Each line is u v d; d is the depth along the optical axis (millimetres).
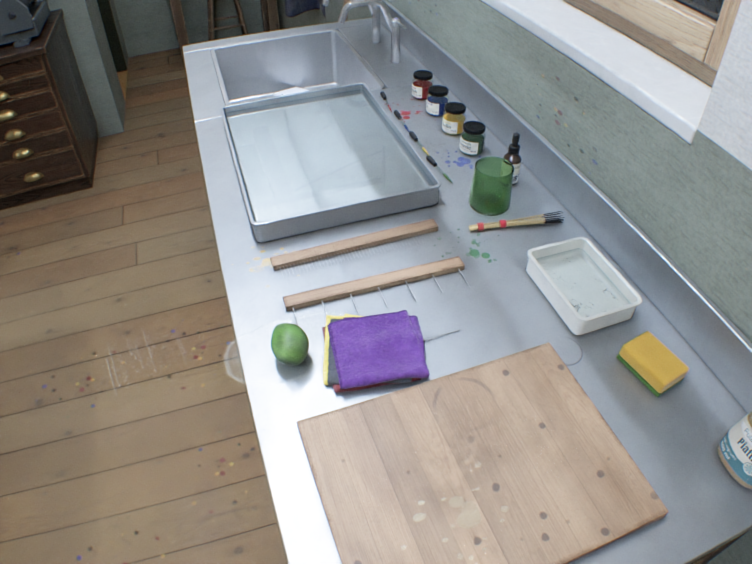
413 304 920
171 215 2535
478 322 892
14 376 1873
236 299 929
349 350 825
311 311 909
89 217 2537
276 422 762
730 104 684
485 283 955
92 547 1452
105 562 1424
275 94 1911
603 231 1004
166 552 1455
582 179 1027
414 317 883
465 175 1189
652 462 711
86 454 1664
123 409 1787
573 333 874
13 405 1784
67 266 2292
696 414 762
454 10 1370
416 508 658
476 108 1364
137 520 1518
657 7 894
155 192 2671
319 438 727
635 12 948
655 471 701
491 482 681
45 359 1931
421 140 1293
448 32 1437
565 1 1162
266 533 1504
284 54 1831
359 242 1013
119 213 2554
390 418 748
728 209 735
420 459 705
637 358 798
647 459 714
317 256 991
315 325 888
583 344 858
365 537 632
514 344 859
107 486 1589
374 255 1006
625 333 873
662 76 883
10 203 2595
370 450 714
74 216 2546
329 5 2524
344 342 839
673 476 695
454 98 1451
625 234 946
